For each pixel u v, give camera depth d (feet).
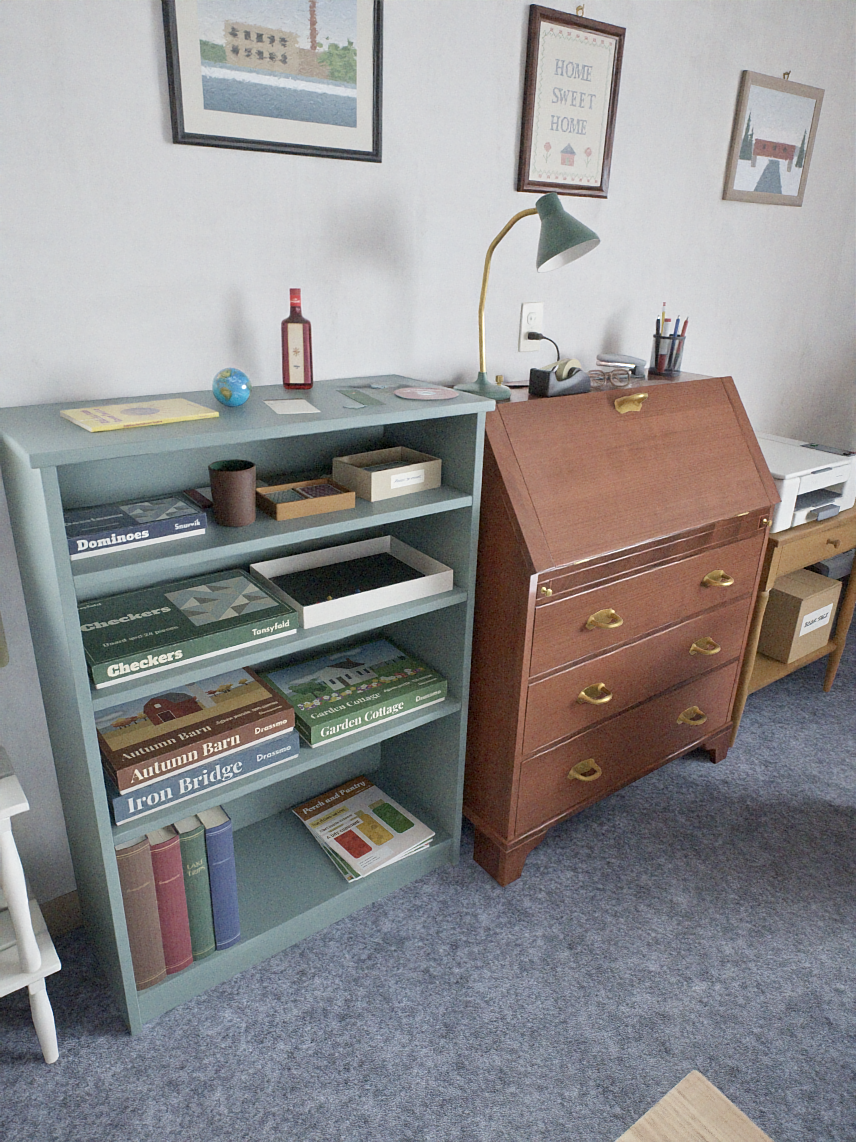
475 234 5.576
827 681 8.571
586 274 6.338
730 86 6.621
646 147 6.278
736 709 7.425
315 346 5.117
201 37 4.114
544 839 6.357
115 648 4.057
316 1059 4.604
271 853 5.736
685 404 6.128
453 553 5.210
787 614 7.836
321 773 6.287
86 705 3.835
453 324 5.715
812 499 7.114
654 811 6.712
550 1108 4.385
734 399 6.484
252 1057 4.604
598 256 6.352
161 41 4.042
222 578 4.916
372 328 5.326
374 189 5.007
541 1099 4.429
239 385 4.172
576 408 5.482
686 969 5.255
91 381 4.373
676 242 6.849
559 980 5.147
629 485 5.543
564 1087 4.496
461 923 5.552
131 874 4.354
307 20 4.400
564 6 5.404
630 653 5.913
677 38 6.102
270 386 4.900
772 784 7.100
